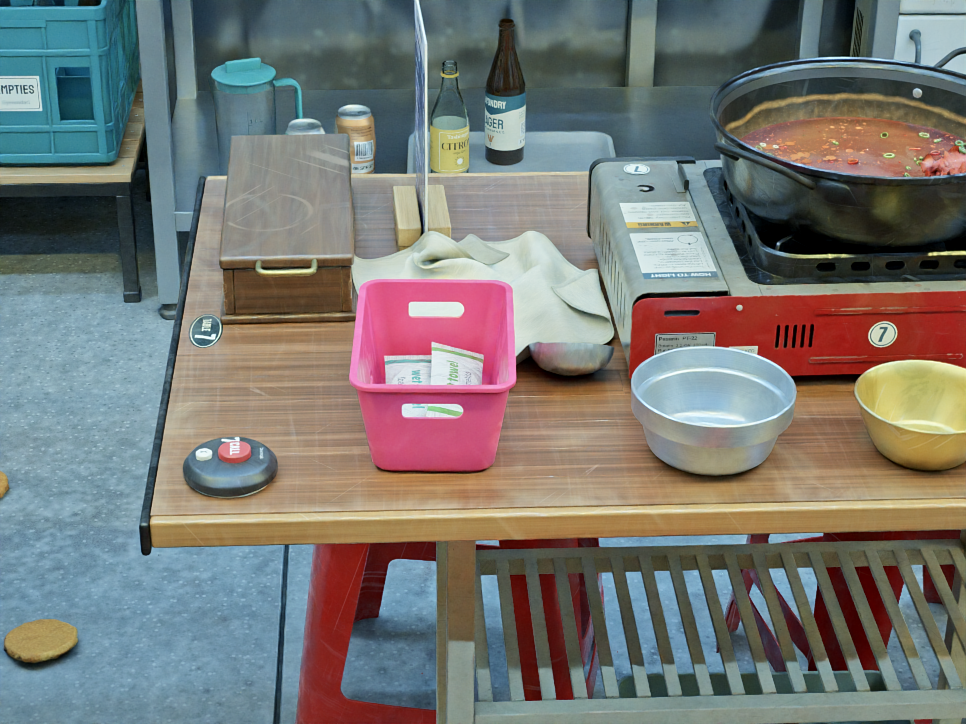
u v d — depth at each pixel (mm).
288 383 1658
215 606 2635
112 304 3403
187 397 1636
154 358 3236
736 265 1664
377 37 3836
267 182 1864
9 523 2805
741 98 1777
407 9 3797
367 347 1582
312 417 1609
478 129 3589
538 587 1990
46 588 2667
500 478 1530
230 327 1745
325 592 2225
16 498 2862
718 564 2055
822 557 2058
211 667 2520
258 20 3800
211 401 1630
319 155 1923
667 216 1739
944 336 1645
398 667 2524
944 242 1695
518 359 1666
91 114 3374
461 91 3755
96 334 3307
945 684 2145
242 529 1478
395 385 1482
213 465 1509
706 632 2596
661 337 1625
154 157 3210
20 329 3320
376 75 3874
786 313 1623
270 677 2503
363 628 2596
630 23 3772
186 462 1520
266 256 1724
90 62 3220
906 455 1529
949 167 1684
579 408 1626
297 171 1888
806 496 1512
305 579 2692
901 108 1818
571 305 1757
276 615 2619
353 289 1795
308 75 3854
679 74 3878
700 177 1826
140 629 2589
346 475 1532
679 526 1499
